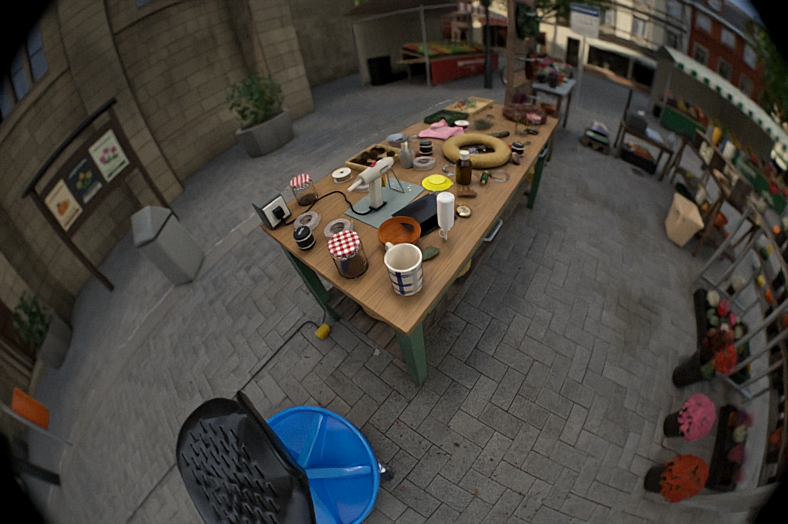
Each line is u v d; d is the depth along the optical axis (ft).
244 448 1.545
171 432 3.266
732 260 2.969
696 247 4.088
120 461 2.311
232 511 1.127
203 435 1.555
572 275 4.781
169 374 4.229
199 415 1.662
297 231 2.369
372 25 17.173
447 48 16.918
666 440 2.020
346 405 3.778
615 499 1.793
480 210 2.514
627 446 2.335
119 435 2.829
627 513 1.486
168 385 4.030
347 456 2.775
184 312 5.473
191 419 1.623
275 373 4.242
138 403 3.614
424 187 2.893
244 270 6.203
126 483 1.941
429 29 22.414
